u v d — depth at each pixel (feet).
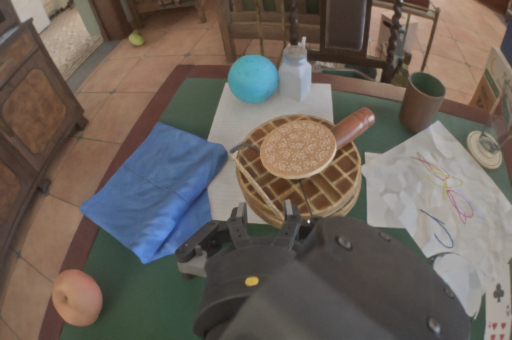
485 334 0.779
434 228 1.115
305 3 4.594
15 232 4.097
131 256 1.206
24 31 3.122
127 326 1.015
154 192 1.353
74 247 1.248
